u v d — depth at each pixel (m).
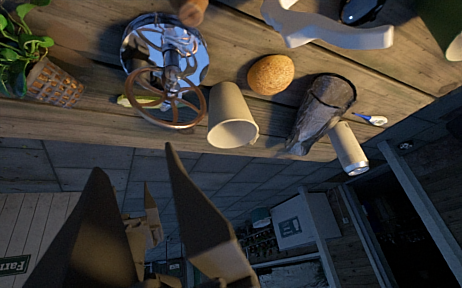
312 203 3.928
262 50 0.323
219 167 2.444
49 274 0.093
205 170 2.449
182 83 0.318
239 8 0.265
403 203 5.658
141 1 0.240
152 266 11.194
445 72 0.446
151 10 0.250
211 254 0.090
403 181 2.370
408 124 2.323
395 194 5.734
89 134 0.423
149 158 2.001
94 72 0.306
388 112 0.549
